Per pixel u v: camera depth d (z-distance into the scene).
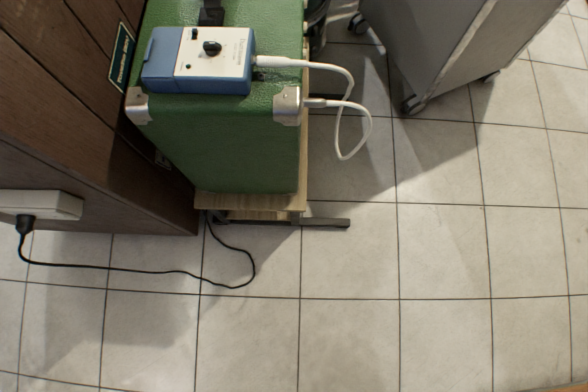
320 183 1.110
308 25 1.006
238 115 0.407
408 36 0.971
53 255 1.053
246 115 0.407
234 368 0.980
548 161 1.132
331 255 1.057
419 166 1.125
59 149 0.375
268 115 0.406
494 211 1.090
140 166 0.599
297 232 1.074
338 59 1.219
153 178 0.659
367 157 1.131
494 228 1.077
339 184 1.109
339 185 1.109
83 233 1.071
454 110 1.174
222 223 1.061
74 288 1.030
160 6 0.434
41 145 0.343
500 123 1.165
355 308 1.021
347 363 0.984
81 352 0.984
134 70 0.410
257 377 0.975
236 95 0.401
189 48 0.377
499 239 1.068
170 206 0.758
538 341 0.991
